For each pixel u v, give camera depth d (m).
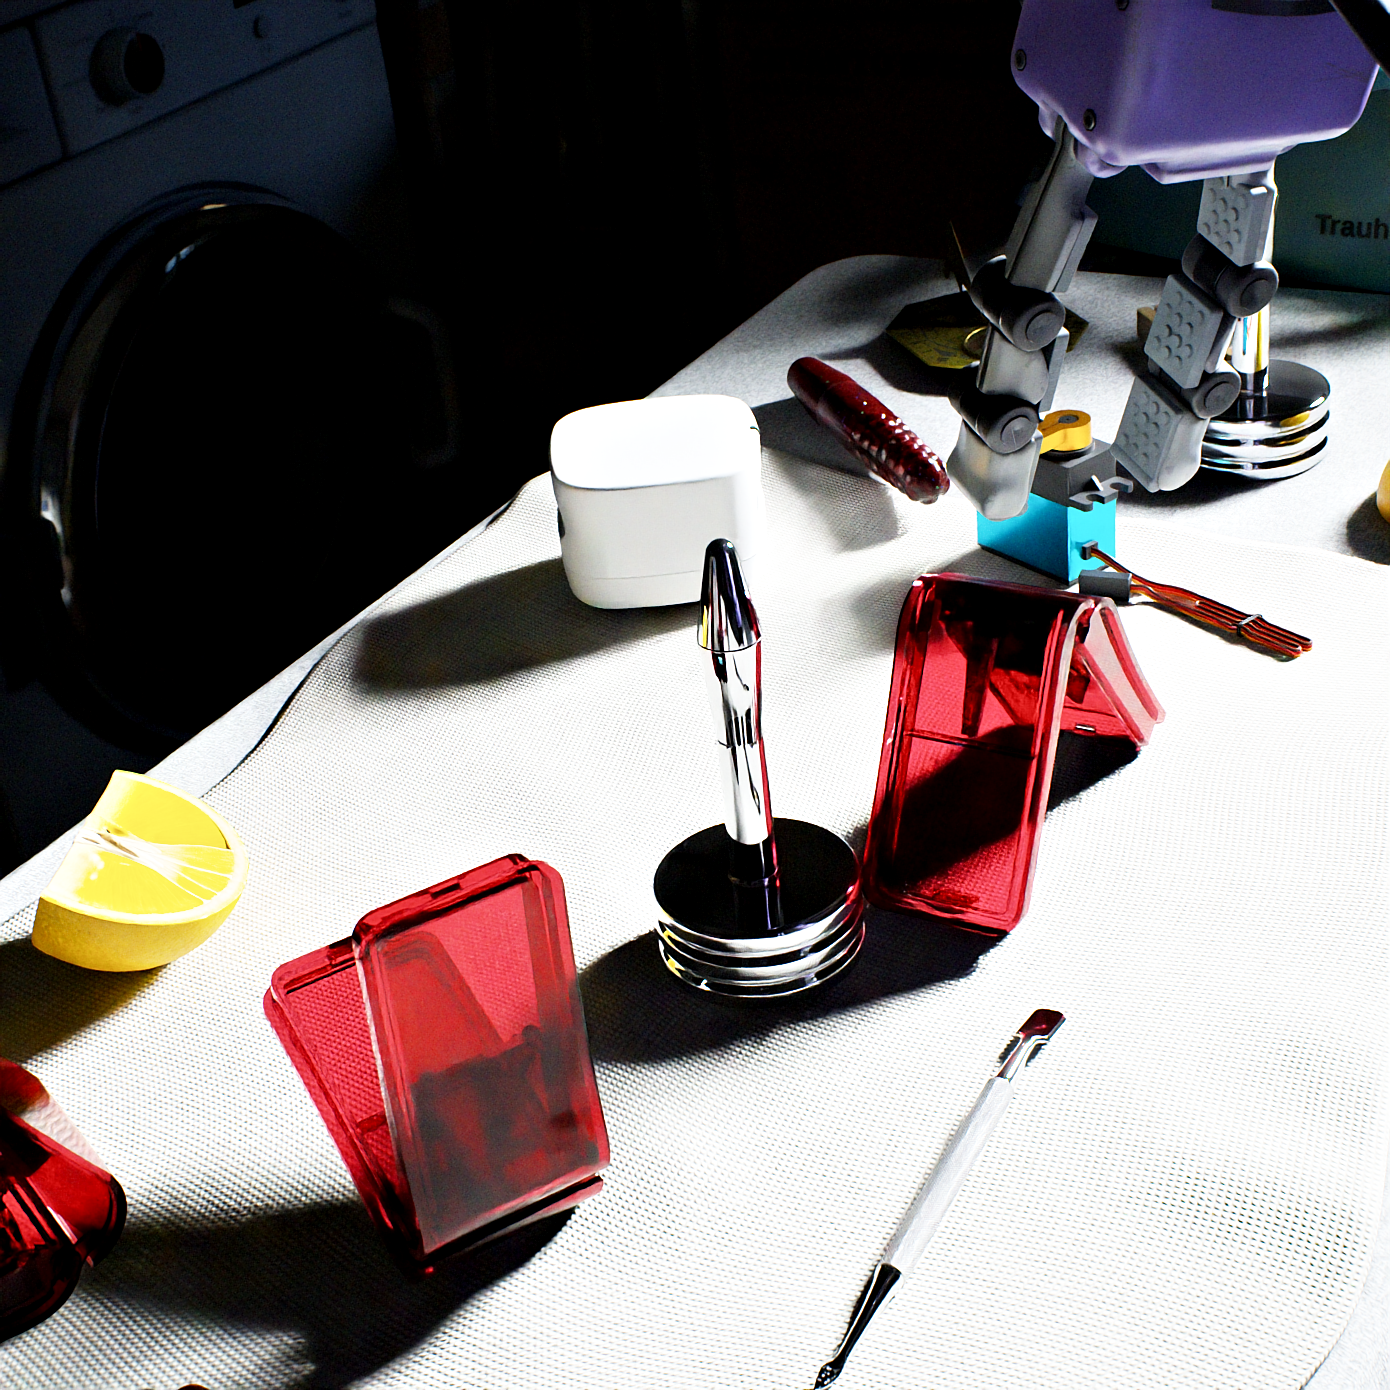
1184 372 0.533
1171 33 0.449
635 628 0.722
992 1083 0.512
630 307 2.482
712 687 0.532
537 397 2.369
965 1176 0.493
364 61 2.033
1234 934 0.559
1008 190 1.998
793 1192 0.500
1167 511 0.752
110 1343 0.485
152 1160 0.533
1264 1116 0.504
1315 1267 0.466
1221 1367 0.447
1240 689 0.653
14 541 1.751
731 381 0.884
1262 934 0.558
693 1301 0.476
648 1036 0.547
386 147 2.077
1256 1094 0.511
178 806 0.610
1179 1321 0.458
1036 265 0.495
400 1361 0.471
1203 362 0.531
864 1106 0.521
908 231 2.063
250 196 1.898
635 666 0.702
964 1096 0.520
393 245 2.107
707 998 0.555
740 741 0.538
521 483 2.293
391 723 0.689
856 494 0.785
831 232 2.099
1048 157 1.003
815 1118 0.519
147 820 0.601
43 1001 0.590
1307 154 0.914
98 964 0.576
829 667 0.688
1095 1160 0.498
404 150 2.120
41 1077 0.563
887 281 0.954
